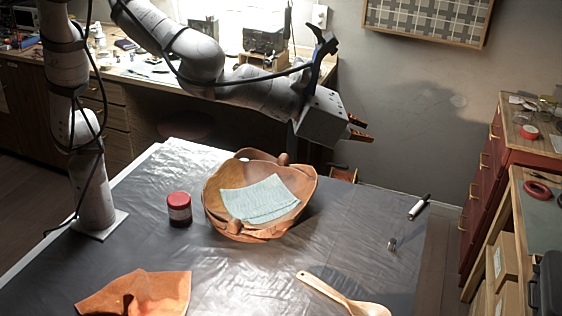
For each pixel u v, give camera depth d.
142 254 1.093
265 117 2.576
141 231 1.163
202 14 2.389
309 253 1.117
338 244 1.147
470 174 2.258
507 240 1.589
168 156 1.470
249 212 1.216
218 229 1.119
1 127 2.650
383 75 2.177
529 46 1.833
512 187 1.469
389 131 2.318
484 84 2.000
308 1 2.131
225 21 2.358
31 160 2.795
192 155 1.480
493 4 1.810
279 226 1.084
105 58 2.194
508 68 1.919
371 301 0.990
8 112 2.538
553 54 1.806
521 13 1.780
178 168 1.414
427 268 2.118
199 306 0.966
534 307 0.966
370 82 2.222
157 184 1.339
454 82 2.053
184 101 2.663
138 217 1.209
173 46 0.692
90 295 0.974
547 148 1.541
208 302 0.977
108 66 2.053
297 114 0.760
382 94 2.229
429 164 2.323
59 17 0.746
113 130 2.238
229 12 2.322
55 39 0.782
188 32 0.709
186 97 2.675
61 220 2.324
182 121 2.284
